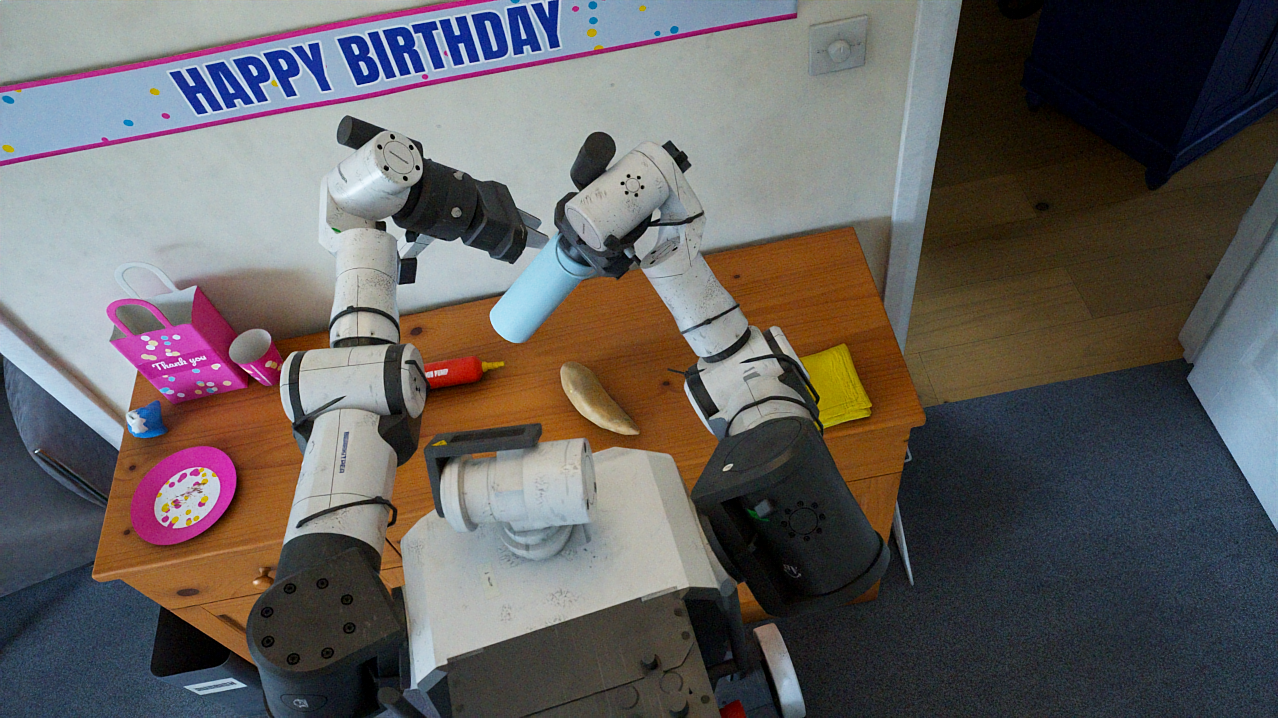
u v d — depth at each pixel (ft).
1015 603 6.819
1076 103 8.951
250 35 4.062
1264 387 6.694
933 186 9.269
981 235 8.829
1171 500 7.098
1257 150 8.953
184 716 7.209
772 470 2.489
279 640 2.425
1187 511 7.032
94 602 7.896
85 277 5.079
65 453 6.119
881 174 5.281
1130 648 6.530
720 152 4.981
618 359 5.167
